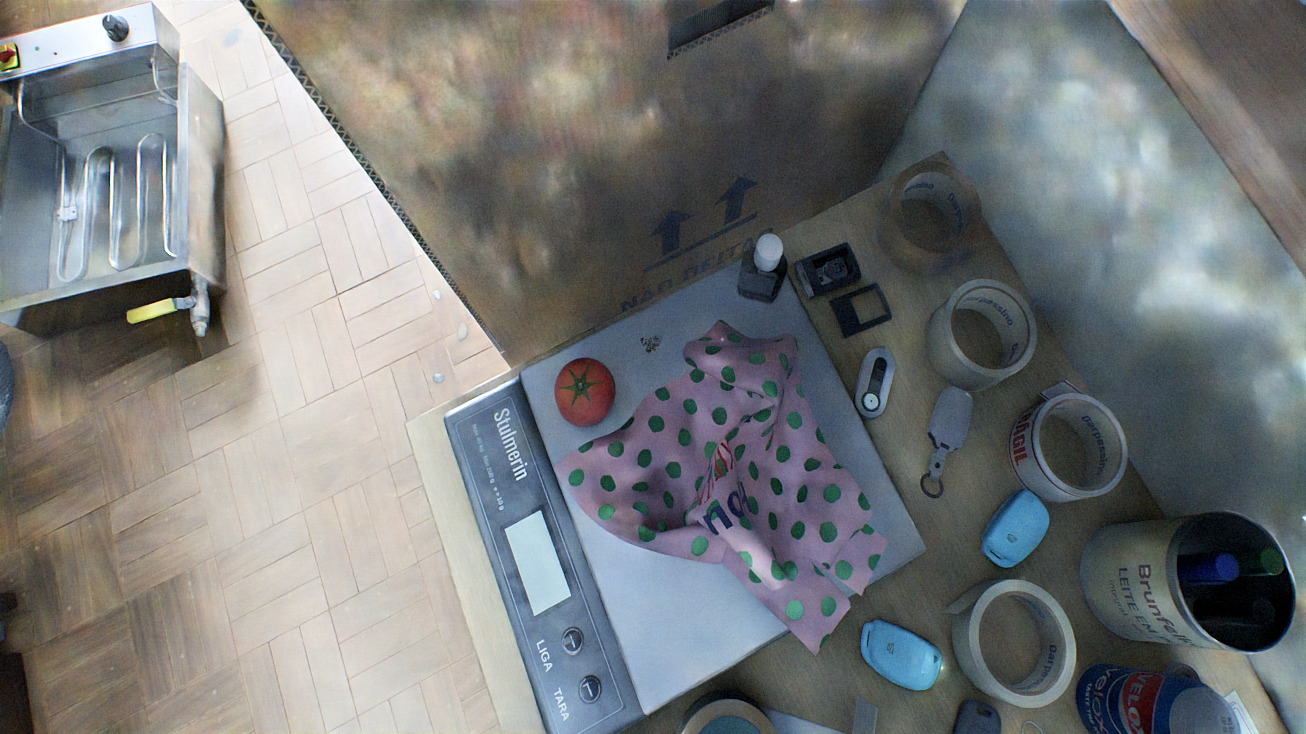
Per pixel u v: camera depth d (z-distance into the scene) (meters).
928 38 0.650
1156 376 0.611
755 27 0.509
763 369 0.527
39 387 1.446
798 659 0.592
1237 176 0.283
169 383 1.445
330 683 1.280
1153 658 0.588
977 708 0.579
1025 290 0.683
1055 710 0.578
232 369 1.452
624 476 0.554
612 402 0.566
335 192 1.565
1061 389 0.623
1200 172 0.500
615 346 0.610
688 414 0.585
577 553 0.578
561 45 0.430
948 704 0.581
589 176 0.571
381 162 0.441
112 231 1.516
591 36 0.436
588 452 0.554
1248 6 0.287
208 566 1.341
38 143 1.537
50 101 1.483
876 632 0.583
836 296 0.684
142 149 1.583
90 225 1.531
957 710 0.579
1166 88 0.501
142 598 1.325
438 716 1.262
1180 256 0.543
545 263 0.662
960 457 0.638
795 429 0.580
